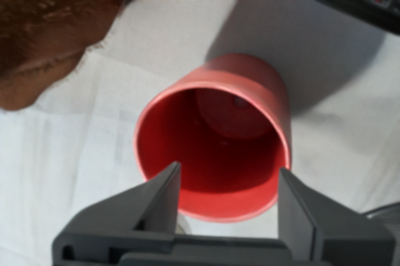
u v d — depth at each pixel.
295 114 0.409
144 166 0.356
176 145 0.391
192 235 0.130
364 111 0.390
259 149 0.407
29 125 0.496
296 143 0.422
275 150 0.382
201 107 0.422
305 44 0.379
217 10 0.386
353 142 0.406
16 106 0.424
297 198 0.165
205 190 0.381
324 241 0.130
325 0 0.317
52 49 0.347
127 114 0.456
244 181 0.383
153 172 0.363
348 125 0.400
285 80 0.398
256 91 0.315
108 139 0.475
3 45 0.310
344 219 0.144
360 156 0.410
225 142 0.424
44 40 0.334
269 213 0.464
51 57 0.355
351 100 0.389
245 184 0.379
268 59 0.393
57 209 0.543
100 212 0.144
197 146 0.409
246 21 0.383
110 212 0.144
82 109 0.467
